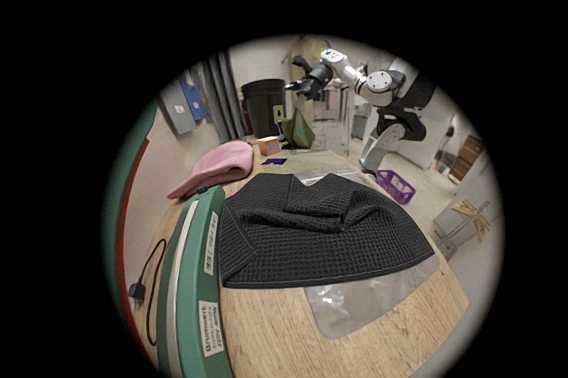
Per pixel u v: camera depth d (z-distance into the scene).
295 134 0.422
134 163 0.059
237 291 0.158
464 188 0.713
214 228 0.197
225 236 0.200
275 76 1.041
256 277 0.168
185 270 0.119
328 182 0.302
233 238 0.203
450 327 0.091
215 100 0.627
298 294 0.156
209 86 0.492
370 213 0.226
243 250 0.193
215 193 0.228
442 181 2.079
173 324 0.077
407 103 0.271
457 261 0.635
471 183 0.614
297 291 0.158
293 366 0.100
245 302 0.149
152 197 0.238
